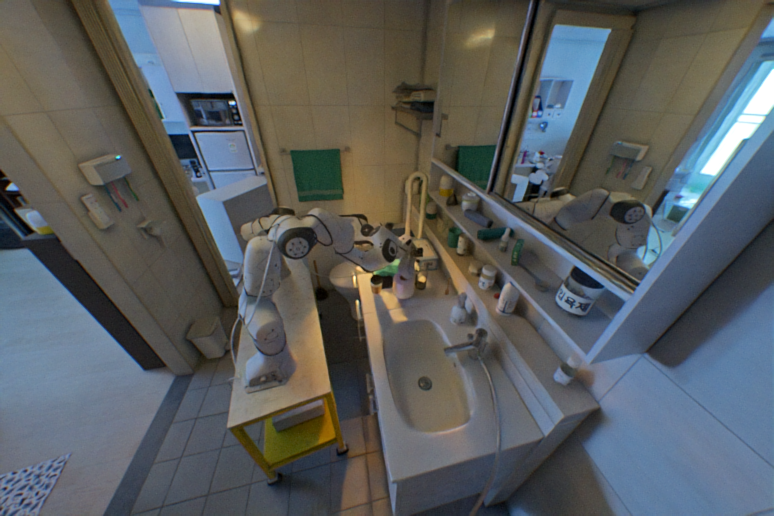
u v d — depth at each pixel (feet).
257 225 3.854
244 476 4.293
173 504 4.006
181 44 7.764
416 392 3.324
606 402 2.228
